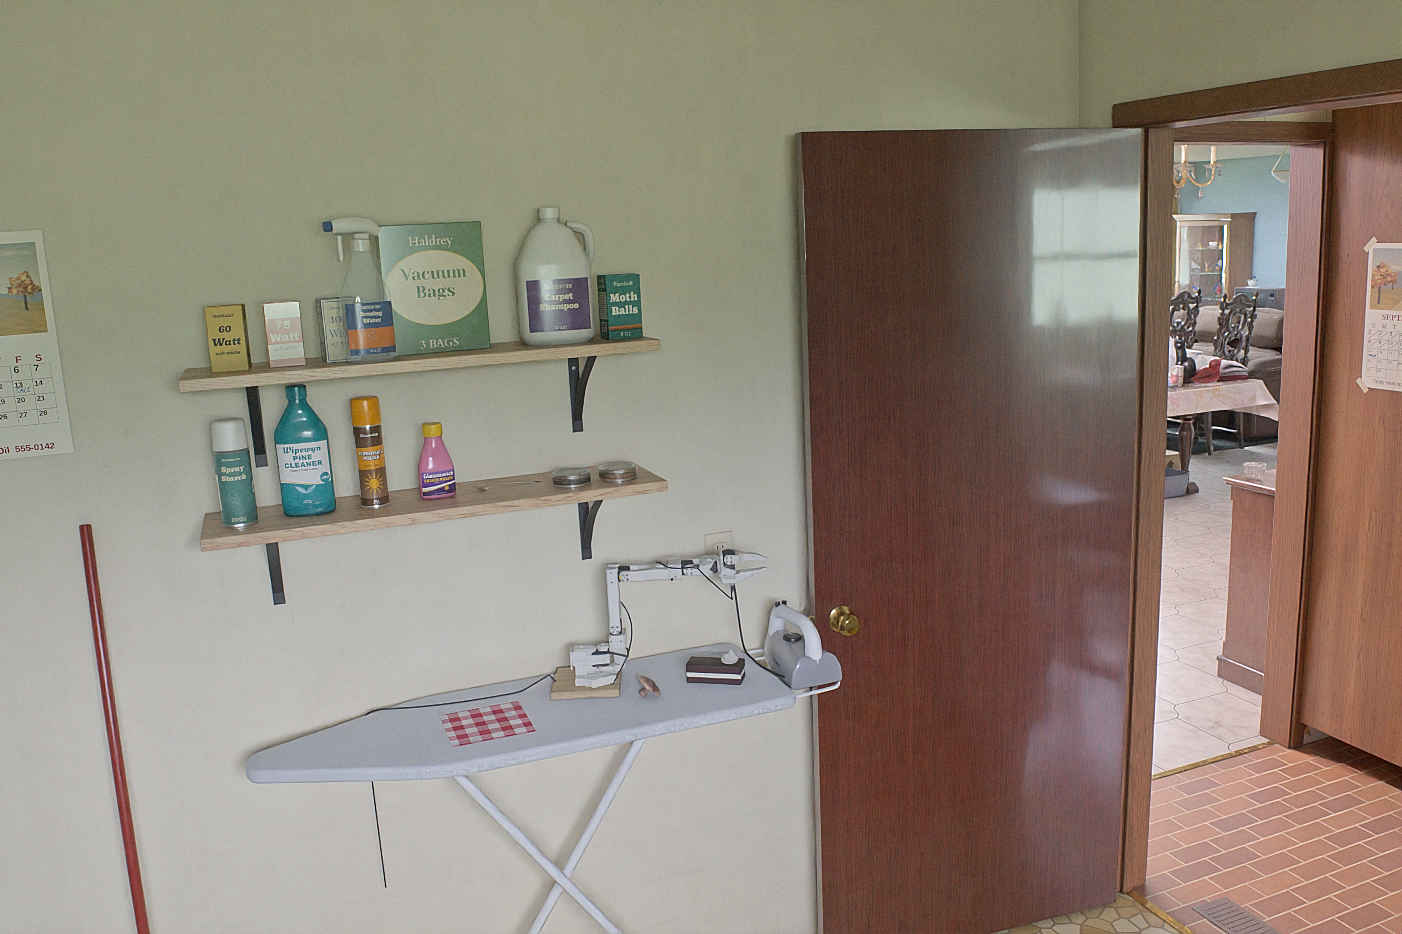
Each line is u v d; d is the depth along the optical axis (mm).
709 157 2507
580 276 2269
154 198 2120
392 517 2151
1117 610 2850
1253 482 4242
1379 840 3252
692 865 2804
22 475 2116
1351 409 3511
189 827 2342
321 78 2191
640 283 2500
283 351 2109
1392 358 3351
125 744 2268
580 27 2356
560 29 2342
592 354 2240
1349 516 3563
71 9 2013
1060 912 2980
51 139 2038
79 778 2245
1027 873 2923
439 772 2112
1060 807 2914
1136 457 2841
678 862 2788
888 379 2555
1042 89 2790
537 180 2379
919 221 2507
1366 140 3341
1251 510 4259
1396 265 3300
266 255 2211
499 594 2504
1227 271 12627
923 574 2671
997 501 2692
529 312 2259
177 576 2251
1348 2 2093
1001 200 2554
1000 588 2739
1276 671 3874
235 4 2112
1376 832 3296
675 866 2787
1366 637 3550
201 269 2172
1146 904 3023
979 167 2524
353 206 2255
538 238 2249
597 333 2484
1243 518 4300
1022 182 2561
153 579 2235
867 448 2571
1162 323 2799
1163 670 4604
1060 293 2640
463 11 2266
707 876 2826
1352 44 2098
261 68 2148
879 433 2572
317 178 2221
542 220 2268
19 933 2250
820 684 2433
